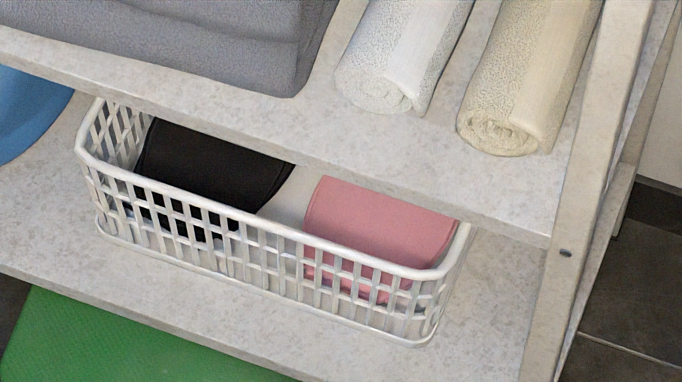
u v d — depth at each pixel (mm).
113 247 1857
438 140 1498
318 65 1532
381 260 1684
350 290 1816
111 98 1528
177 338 1934
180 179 1857
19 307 1979
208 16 1430
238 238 1744
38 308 1947
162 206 1843
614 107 1297
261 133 1497
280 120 1503
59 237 1861
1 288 1989
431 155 1490
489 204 1468
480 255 1863
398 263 1834
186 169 1863
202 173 1860
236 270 1844
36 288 1959
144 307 1823
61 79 1532
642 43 1248
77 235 1862
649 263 2026
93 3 1484
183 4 1429
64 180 1895
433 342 1812
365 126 1503
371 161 1486
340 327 1818
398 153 1490
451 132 1502
